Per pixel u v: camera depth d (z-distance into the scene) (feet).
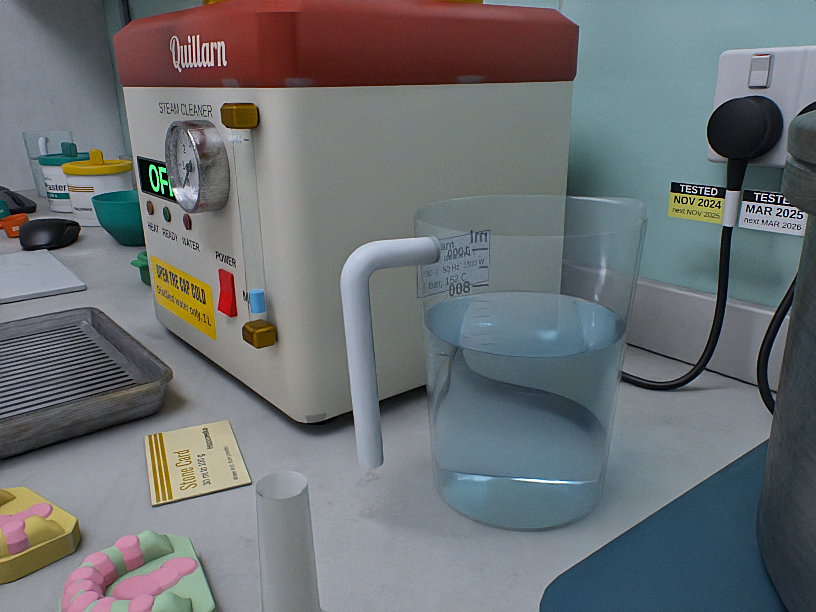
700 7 1.669
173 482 1.321
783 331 1.620
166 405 1.652
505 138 1.602
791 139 0.612
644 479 1.320
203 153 1.416
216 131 1.453
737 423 1.527
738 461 0.949
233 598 1.034
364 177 1.383
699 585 0.698
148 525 1.207
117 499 1.284
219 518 1.222
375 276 1.462
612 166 1.949
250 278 1.485
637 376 1.770
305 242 1.339
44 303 2.435
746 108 1.475
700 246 1.792
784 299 1.505
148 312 2.323
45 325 1.997
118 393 1.501
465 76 1.475
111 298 2.480
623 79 1.867
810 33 1.499
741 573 0.714
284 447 1.453
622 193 1.942
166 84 1.618
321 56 1.254
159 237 1.900
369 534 1.172
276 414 1.598
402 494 1.282
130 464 1.400
